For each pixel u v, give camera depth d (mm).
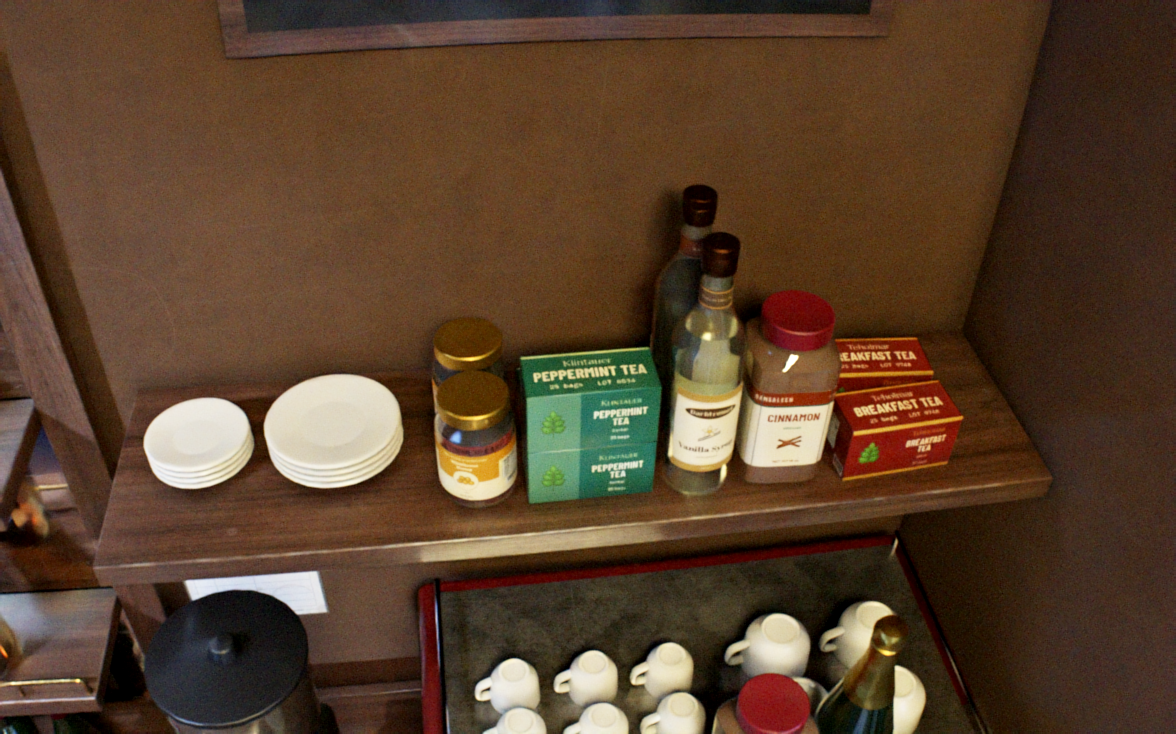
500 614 1372
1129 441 1021
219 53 983
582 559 1552
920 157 1192
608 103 1089
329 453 1097
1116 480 1047
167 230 1096
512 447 1078
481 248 1179
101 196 1056
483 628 1353
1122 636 1045
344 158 1079
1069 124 1081
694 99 1101
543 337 1274
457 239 1166
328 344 1229
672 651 1276
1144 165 960
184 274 1135
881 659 1008
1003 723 1313
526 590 1404
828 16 1049
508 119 1083
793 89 1111
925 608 1404
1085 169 1061
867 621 1306
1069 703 1152
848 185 1202
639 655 1331
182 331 1182
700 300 997
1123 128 987
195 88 1001
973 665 1395
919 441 1137
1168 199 929
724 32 1044
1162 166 933
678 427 1071
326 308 1196
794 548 1483
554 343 1283
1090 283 1071
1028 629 1243
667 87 1088
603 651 1334
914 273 1302
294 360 1236
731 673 1314
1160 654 980
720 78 1090
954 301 1343
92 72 969
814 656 1337
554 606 1386
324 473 1083
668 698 1228
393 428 1124
